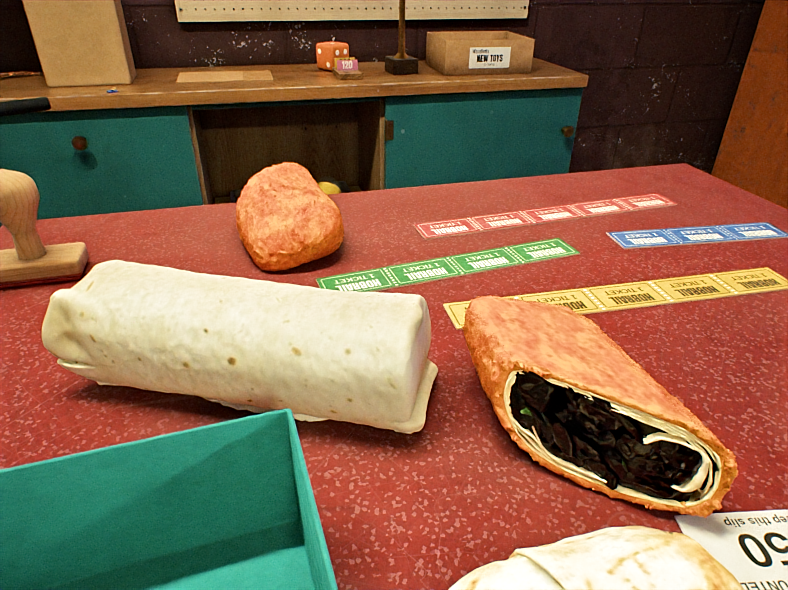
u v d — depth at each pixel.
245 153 1.769
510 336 0.262
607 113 2.068
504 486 0.246
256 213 0.411
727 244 0.459
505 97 1.586
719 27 2.020
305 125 1.778
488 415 0.284
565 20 1.850
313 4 1.601
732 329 0.354
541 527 0.229
